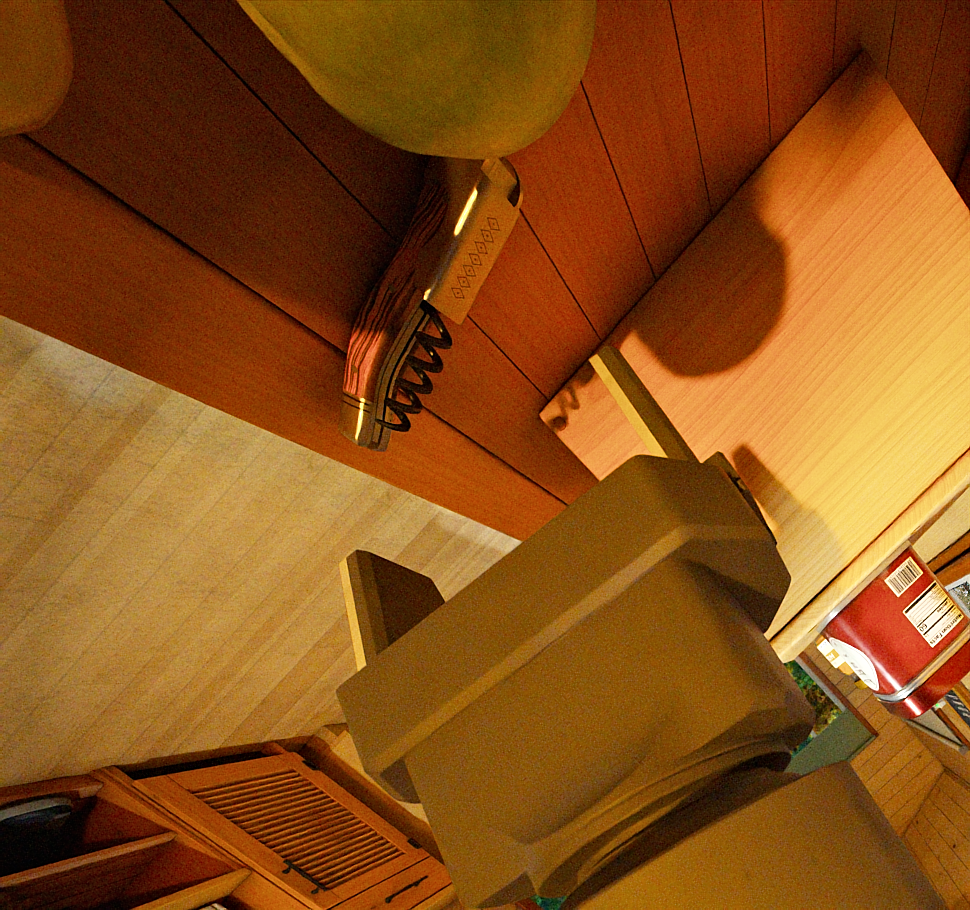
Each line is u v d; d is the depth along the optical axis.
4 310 0.096
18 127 0.072
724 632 0.078
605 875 0.067
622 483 0.082
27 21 0.067
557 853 0.069
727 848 0.058
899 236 0.208
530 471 0.239
